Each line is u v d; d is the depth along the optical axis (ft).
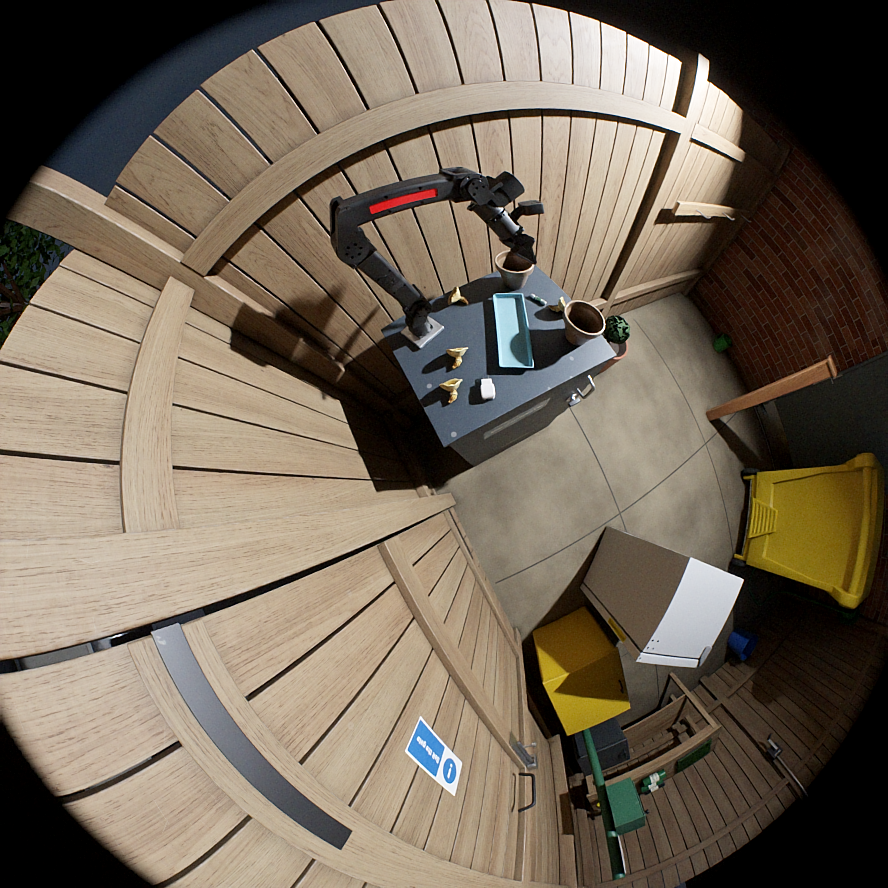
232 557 0.644
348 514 1.520
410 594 1.684
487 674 2.170
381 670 1.047
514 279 1.740
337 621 1.024
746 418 3.038
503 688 2.305
